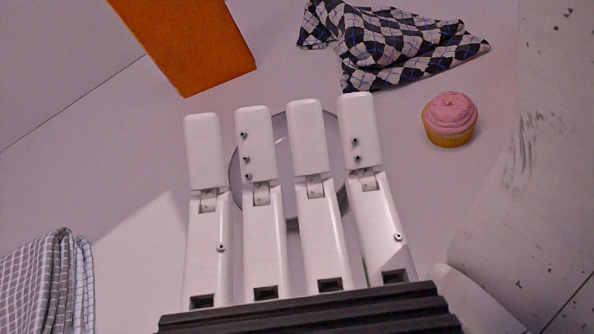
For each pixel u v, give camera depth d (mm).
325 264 122
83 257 538
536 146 131
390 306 93
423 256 400
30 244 505
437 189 437
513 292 144
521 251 141
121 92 769
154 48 601
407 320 87
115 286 505
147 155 634
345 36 541
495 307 135
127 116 715
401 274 123
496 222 149
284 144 539
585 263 123
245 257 127
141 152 643
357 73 534
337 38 612
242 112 145
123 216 573
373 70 541
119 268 520
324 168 143
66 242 509
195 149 144
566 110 111
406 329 85
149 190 586
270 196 141
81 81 790
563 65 102
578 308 125
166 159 613
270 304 100
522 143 137
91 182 641
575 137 114
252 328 92
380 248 124
